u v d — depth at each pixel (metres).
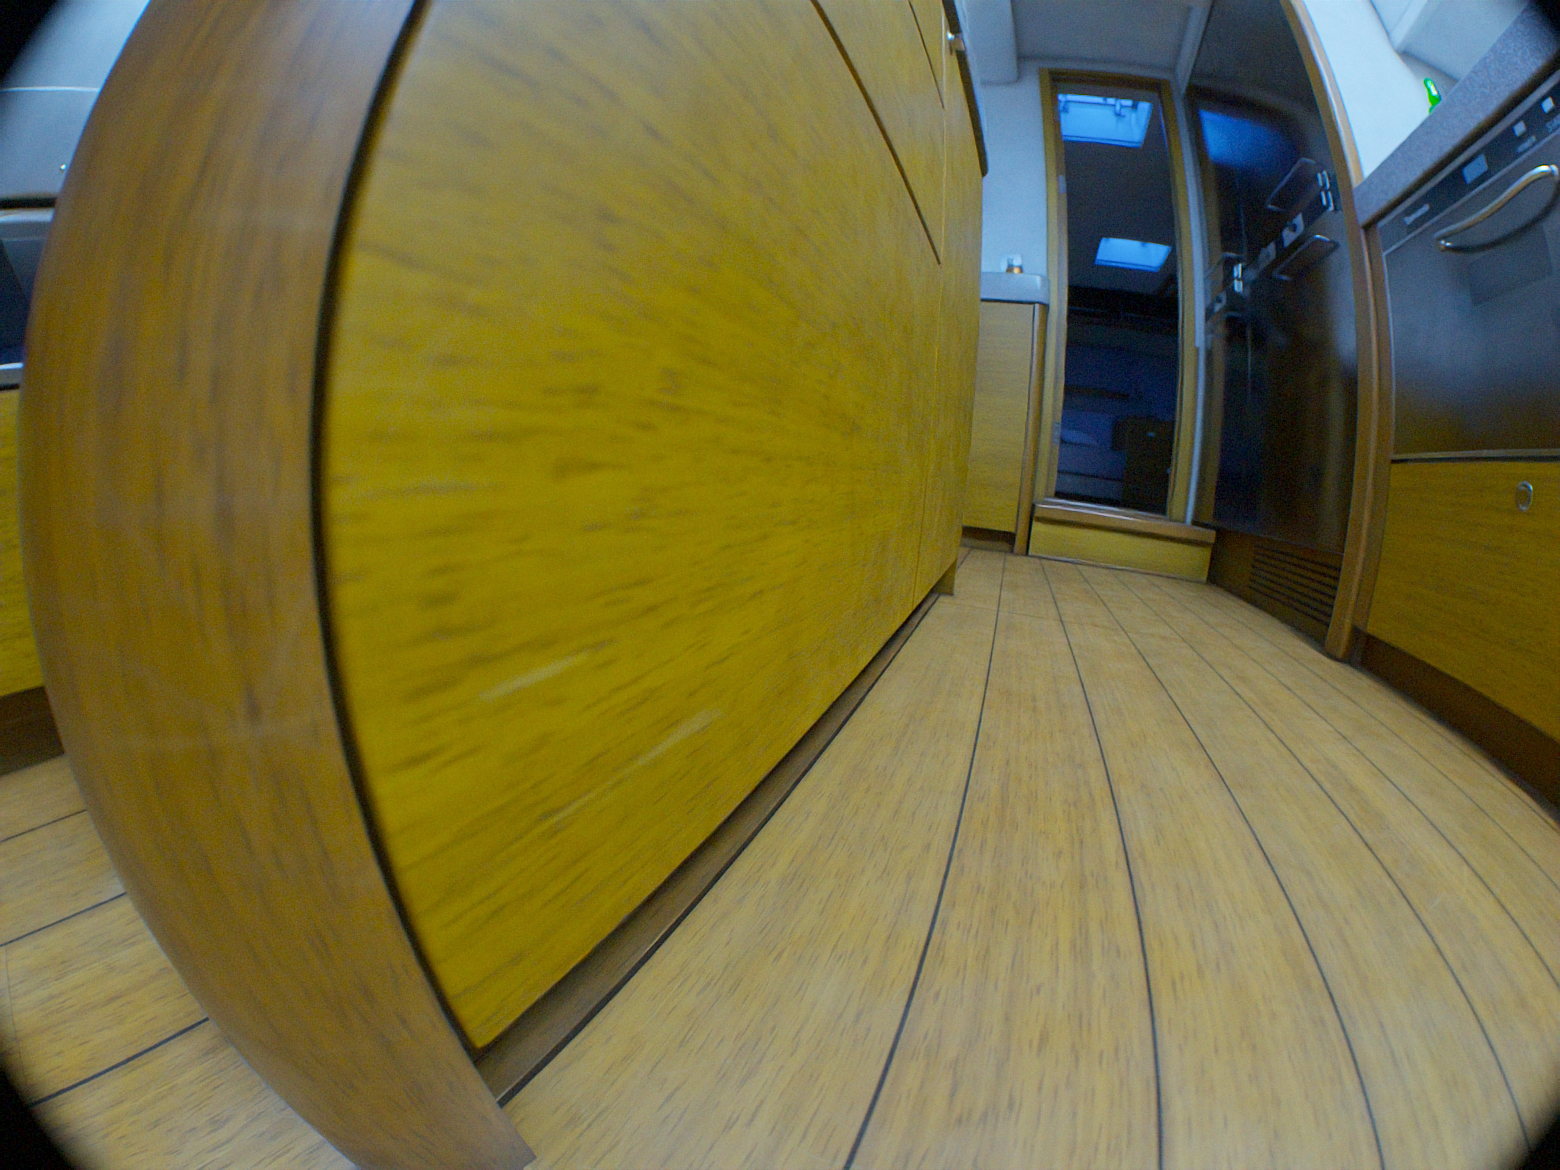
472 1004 0.087
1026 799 0.355
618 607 0.130
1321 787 0.324
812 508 0.246
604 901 0.135
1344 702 0.508
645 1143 0.115
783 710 0.249
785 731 0.256
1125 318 4.353
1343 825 0.265
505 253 0.080
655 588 0.144
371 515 0.068
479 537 0.089
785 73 0.152
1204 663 0.679
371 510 0.068
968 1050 0.162
